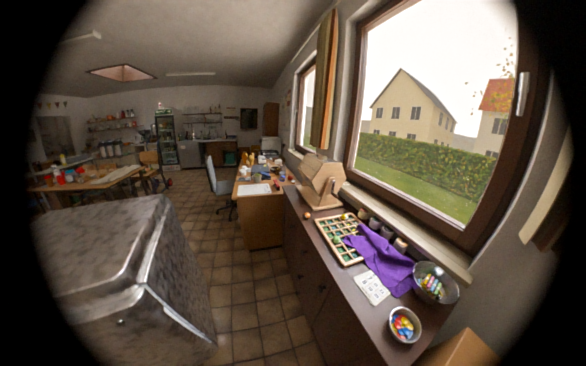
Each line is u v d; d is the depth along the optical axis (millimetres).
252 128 4374
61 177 630
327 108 990
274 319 769
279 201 1251
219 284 960
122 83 1912
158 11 653
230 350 522
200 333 437
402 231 498
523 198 154
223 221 1787
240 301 861
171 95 3121
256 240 1325
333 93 972
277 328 709
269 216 1273
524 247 135
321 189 808
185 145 3311
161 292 307
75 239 185
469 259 306
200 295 664
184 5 697
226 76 2882
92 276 140
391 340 207
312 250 607
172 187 2494
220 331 619
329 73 892
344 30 766
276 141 2770
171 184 2545
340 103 957
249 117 4237
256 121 4360
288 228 1073
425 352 199
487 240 267
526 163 170
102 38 601
